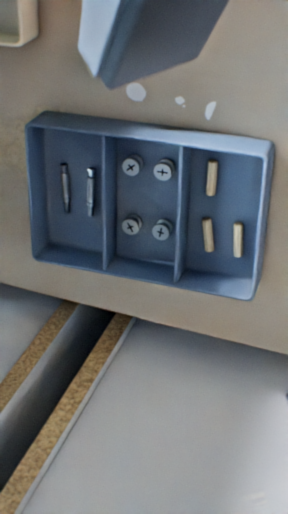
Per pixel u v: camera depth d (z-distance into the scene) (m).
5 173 0.671
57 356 0.739
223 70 0.563
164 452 0.617
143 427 0.641
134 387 0.684
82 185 0.647
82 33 0.067
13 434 0.666
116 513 0.558
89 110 0.615
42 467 0.579
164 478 0.592
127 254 0.667
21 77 0.619
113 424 0.641
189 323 0.688
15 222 0.694
